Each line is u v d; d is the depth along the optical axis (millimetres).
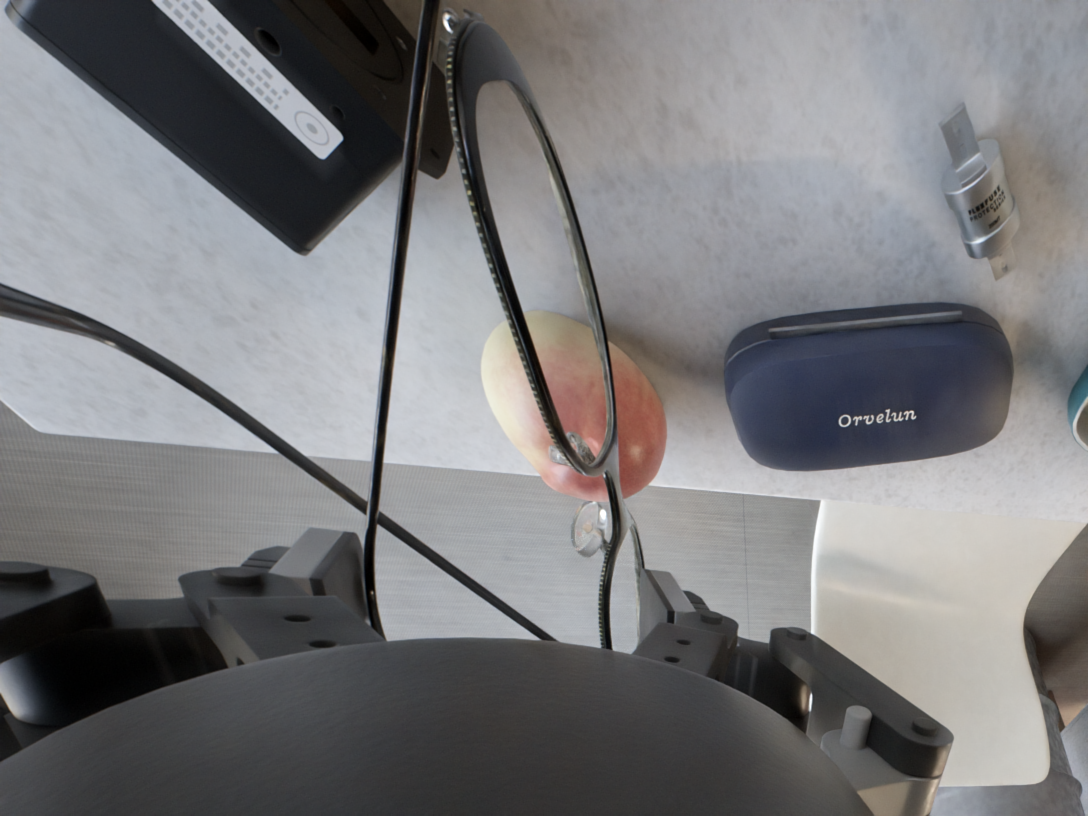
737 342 305
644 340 311
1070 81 251
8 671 75
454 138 74
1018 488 446
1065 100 256
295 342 286
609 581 128
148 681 84
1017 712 975
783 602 1571
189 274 257
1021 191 282
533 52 219
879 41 232
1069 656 2087
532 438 281
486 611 1414
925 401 323
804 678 125
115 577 1163
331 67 176
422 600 1350
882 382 309
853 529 820
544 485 1148
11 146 217
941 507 449
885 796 104
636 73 228
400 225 91
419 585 1311
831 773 52
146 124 179
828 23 225
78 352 274
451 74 73
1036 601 1763
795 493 414
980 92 249
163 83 173
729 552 1382
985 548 908
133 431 308
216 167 190
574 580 1376
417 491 1113
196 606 82
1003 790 1522
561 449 102
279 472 1037
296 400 308
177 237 246
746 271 292
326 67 176
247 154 188
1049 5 231
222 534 1122
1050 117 260
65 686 78
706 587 1471
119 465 981
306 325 280
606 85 229
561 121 236
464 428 335
